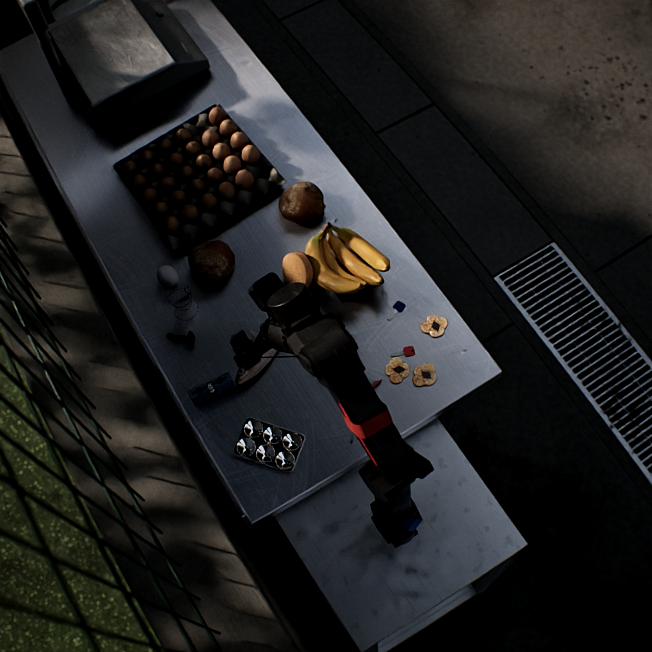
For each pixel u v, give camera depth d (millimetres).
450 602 2239
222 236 1933
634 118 3061
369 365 1782
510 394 2638
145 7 2163
